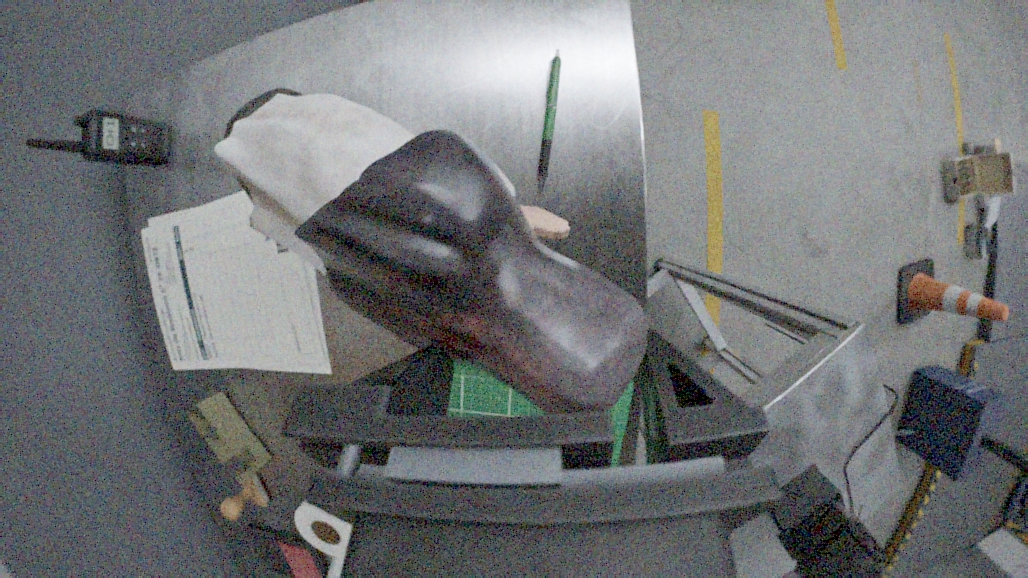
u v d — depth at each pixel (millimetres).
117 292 375
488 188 103
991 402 726
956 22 781
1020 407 1004
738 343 1204
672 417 96
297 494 425
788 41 969
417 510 66
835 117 1002
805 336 450
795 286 1143
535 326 104
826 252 1105
